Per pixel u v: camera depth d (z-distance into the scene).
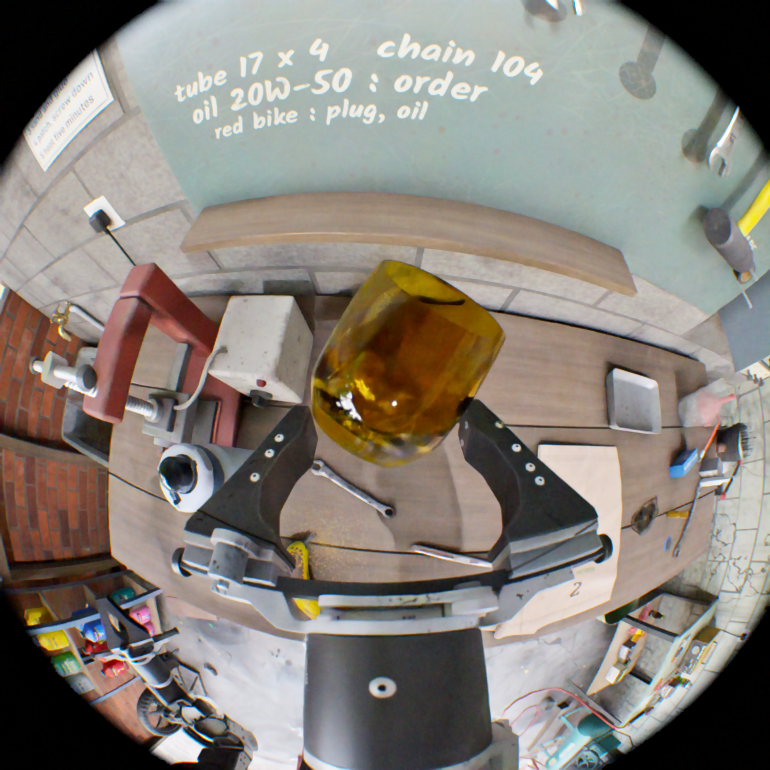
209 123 0.154
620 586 0.320
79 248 0.276
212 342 0.394
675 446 0.409
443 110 0.164
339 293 0.512
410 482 0.394
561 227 0.269
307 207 0.260
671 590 0.661
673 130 0.073
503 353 0.459
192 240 0.249
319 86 0.141
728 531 0.433
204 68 0.086
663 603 0.664
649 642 0.554
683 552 0.320
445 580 0.077
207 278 0.458
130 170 0.179
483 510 0.383
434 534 0.371
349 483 0.388
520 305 0.486
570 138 0.155
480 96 0.142
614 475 0.392
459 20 0.067
